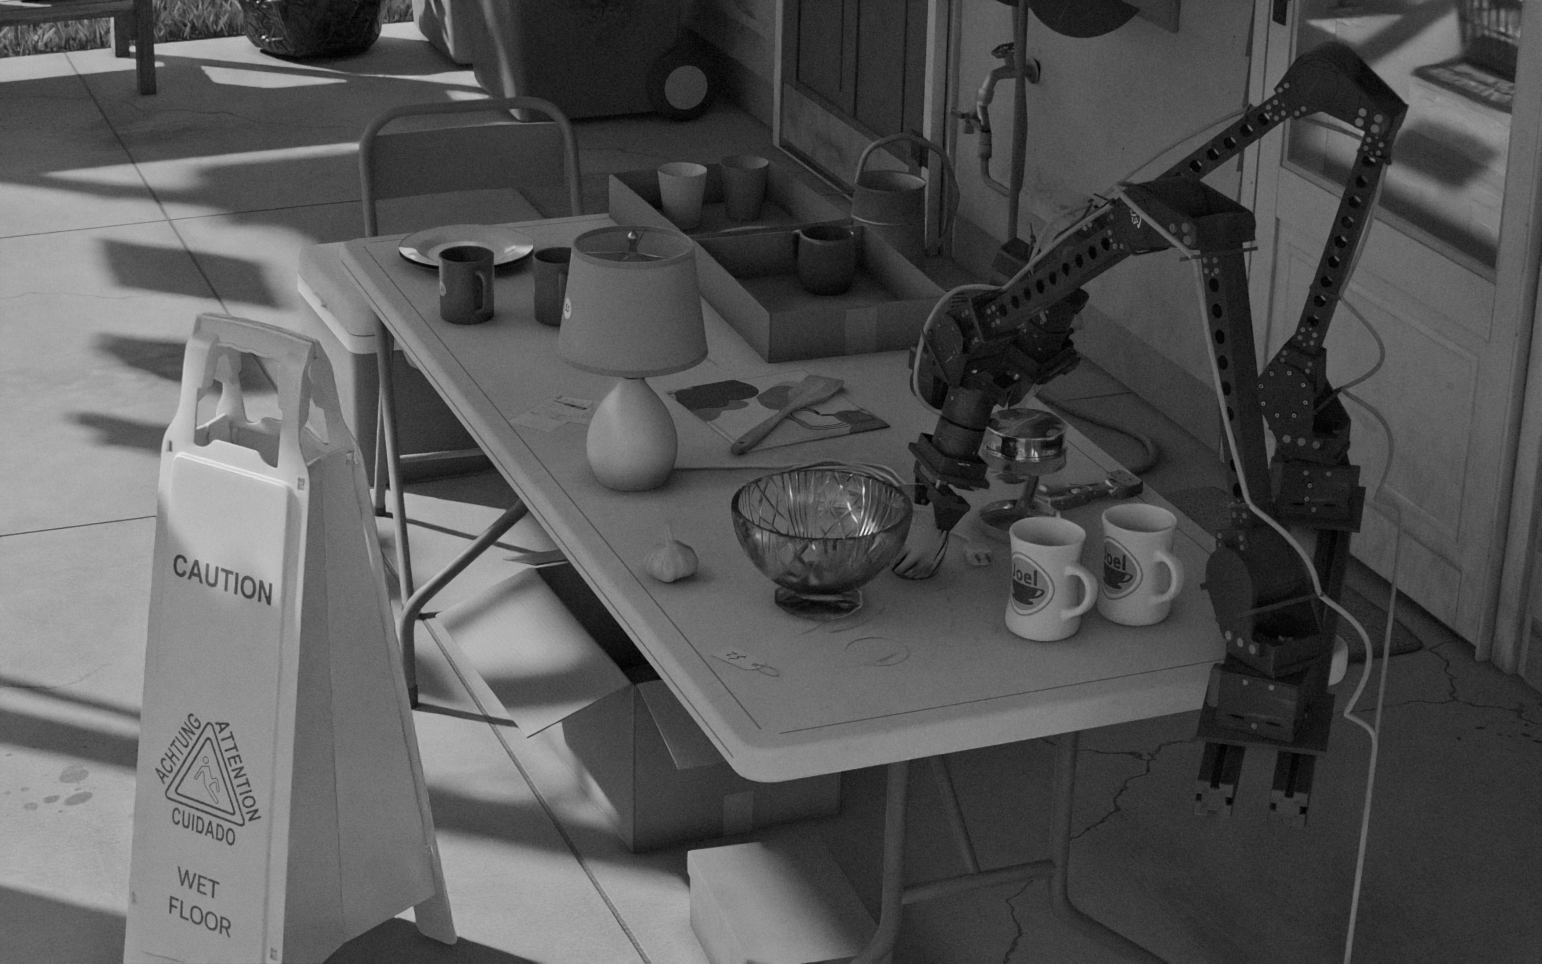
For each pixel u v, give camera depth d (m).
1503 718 4.829
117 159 7.598
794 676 3.268
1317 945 4.160
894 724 3.167
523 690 4.323
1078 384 6.220
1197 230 2.984
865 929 3.955
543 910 4.208
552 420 3.955
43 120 7.936
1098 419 5.996
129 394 6.042
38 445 5.775
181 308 6.536
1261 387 3.572
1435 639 5.105
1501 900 4.281
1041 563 3.324
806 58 7.540
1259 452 3.041
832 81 7.397
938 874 4.330
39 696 4.776
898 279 4.417
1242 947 4.153
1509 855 4.405
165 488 3.730
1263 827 4.477
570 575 4.653
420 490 5.611
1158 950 4.143
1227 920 4.222
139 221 7.115
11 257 6.848
